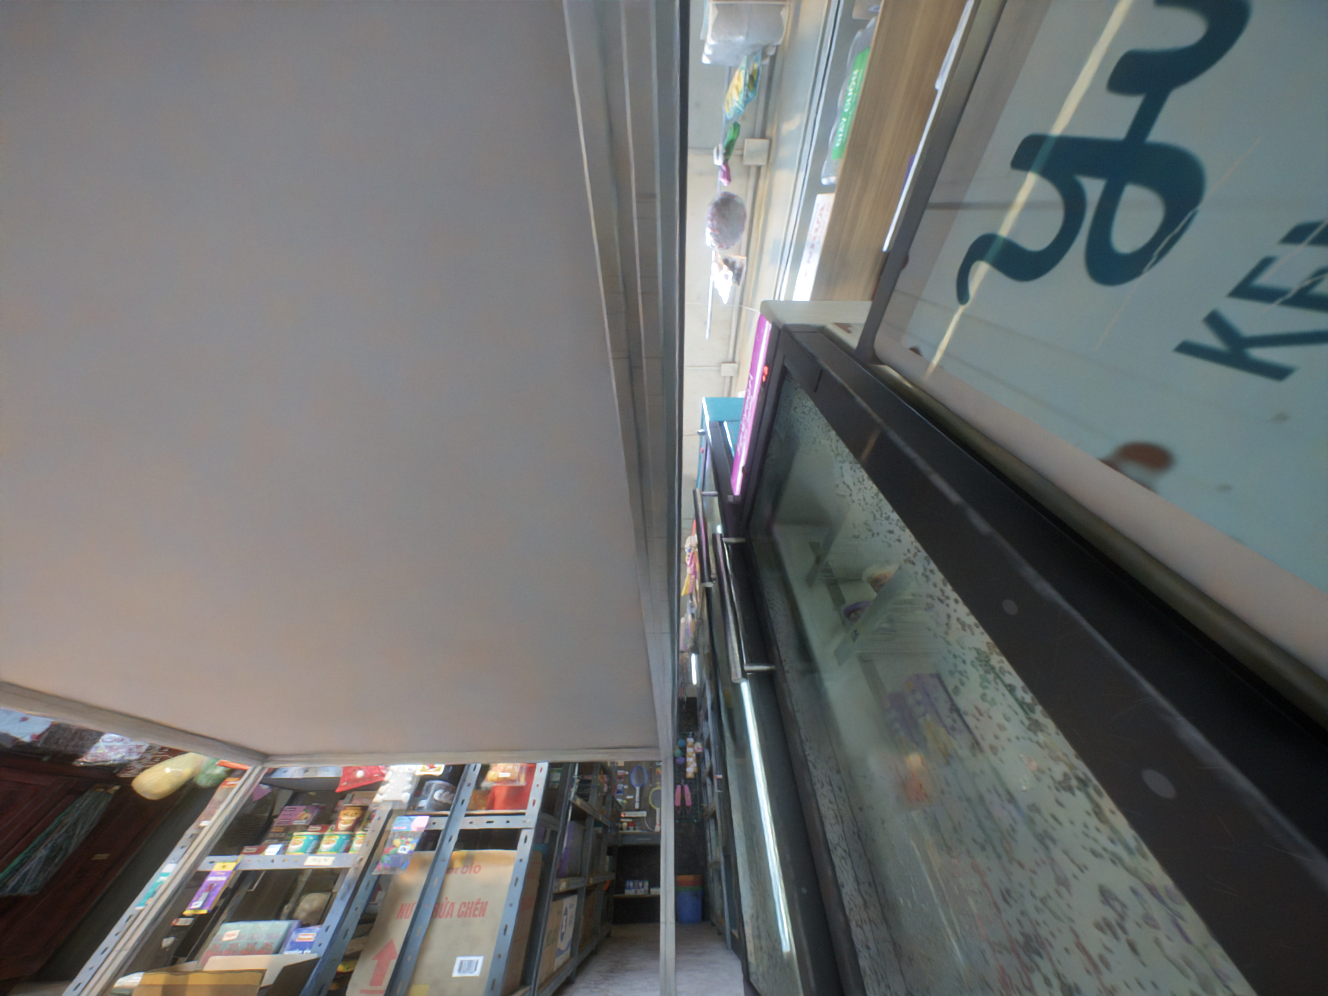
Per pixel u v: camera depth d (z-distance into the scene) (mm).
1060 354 172
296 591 568
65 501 424
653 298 253
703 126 1637
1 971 1979
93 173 228
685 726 5758
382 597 584
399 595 581
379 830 1467
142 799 2517
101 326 291
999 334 203
